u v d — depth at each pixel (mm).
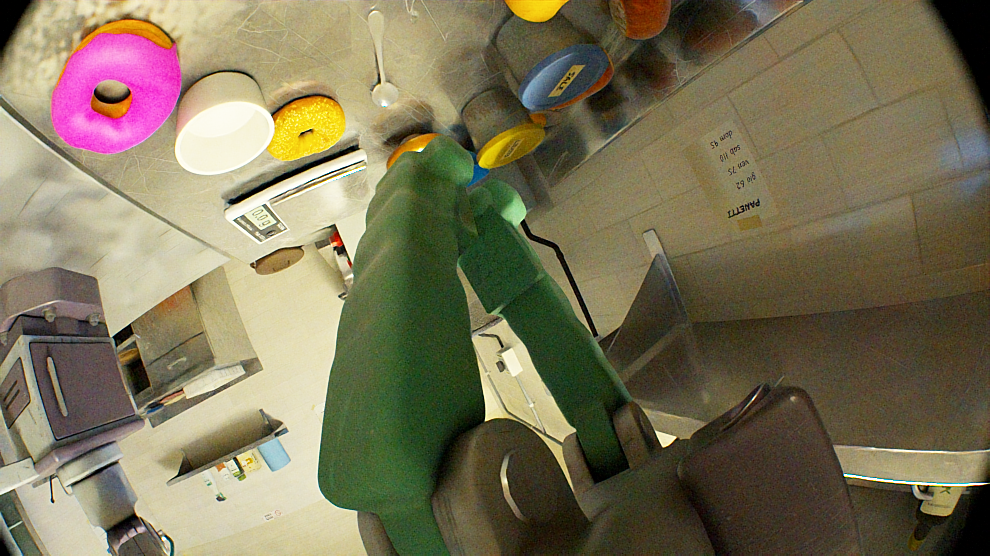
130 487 193
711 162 376
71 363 157
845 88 146
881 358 149
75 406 143
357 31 193
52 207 98
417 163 81
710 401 310
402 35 222
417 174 73
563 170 660
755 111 277
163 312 1222
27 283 95
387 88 285
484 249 103
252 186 316
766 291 374
